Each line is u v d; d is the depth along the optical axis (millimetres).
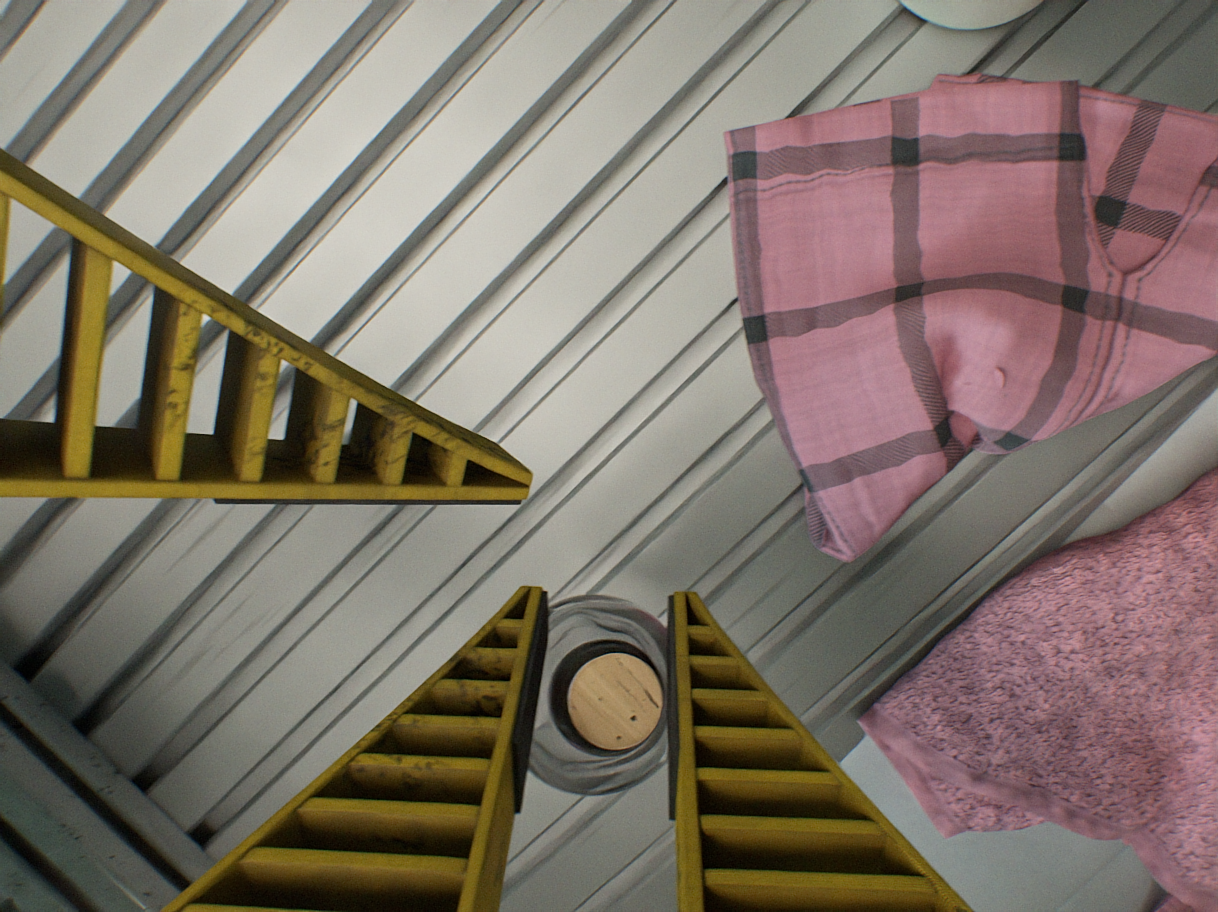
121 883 327
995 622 311
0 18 324
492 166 332
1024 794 319
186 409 94
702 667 147
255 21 327
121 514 348
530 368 330
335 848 119
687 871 108
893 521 317
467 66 327
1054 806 319
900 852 112
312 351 106
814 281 317
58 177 330
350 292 330
